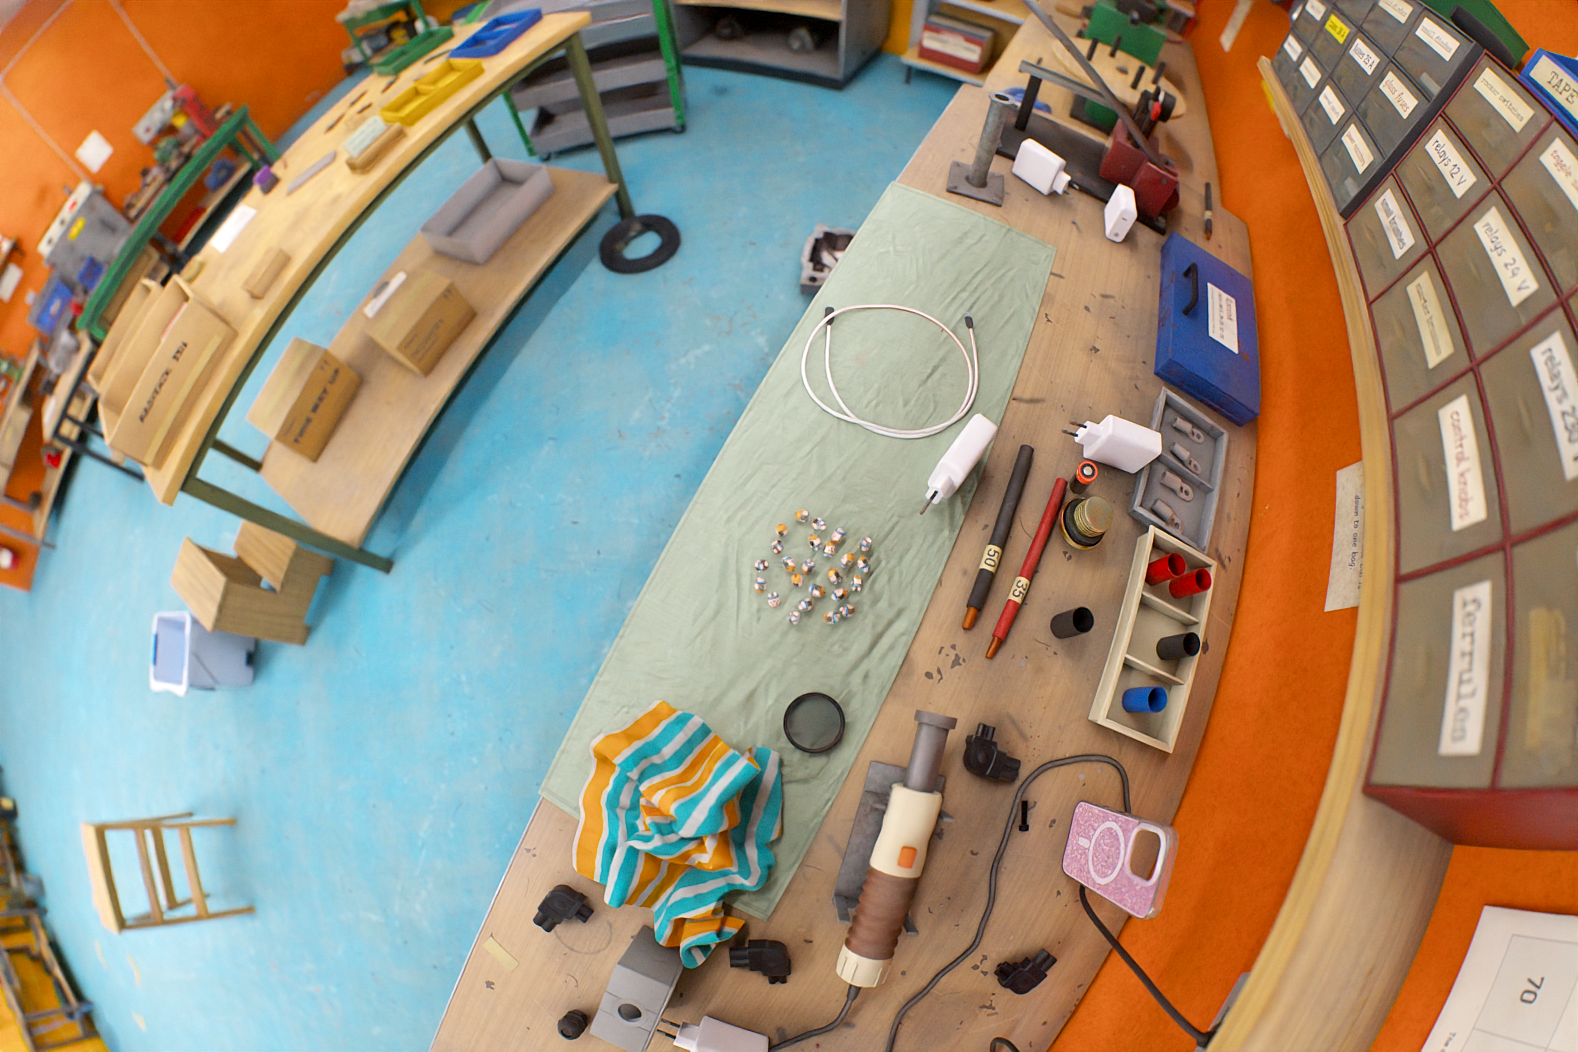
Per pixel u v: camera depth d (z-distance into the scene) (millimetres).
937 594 491
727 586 498
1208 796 399
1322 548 367
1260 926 248
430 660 1364
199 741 1287
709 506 518
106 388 536
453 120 865
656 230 1716
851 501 515
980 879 421
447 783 1273
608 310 1642
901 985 396
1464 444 119
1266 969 129
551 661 1358
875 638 481
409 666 1361
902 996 392
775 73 1988
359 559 1293
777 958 391
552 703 1329
